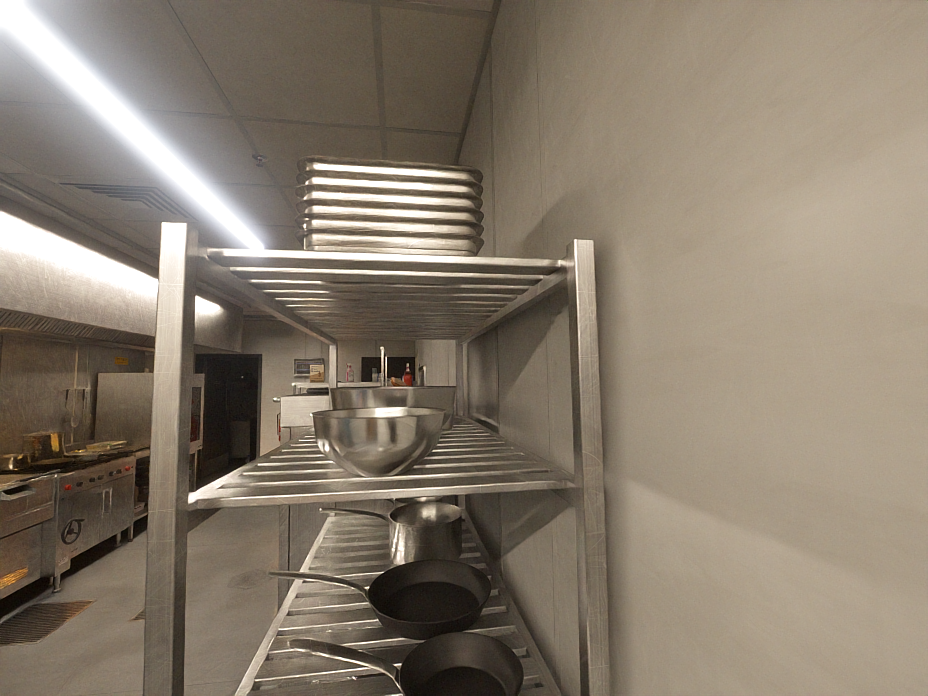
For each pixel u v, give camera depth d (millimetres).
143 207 2405
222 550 3793
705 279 379
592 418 531
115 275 3167
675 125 419
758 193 321
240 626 2595
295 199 2383
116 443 4431
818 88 272
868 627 242
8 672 2140
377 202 658
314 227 640
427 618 869
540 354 827
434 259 579
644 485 474
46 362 3865
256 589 3069
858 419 250
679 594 413
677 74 414
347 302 855
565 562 701
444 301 882
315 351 7063
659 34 442
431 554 1108
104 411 4496
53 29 1152
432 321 1177
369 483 574
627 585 508
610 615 549
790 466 295
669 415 430
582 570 523
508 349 1070
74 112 1564
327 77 1423
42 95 1463
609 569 553
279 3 1133
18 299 2333
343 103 1561
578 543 535
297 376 6980
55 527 2971
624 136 515
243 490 542
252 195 2319
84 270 2845
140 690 2033
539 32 825
